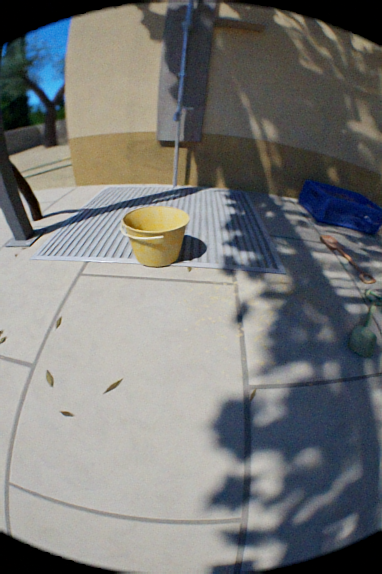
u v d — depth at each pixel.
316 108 0.674
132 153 0.984
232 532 0.147
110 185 1.129
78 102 0.690
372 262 0.727
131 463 0.253
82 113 0.752
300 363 0.411
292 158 0.953
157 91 0.682
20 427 0.262
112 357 0.401
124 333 0.445
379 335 0.464
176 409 0.336
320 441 0.280
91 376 0.367
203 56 0.489
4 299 0.479
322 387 0.366
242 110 0.758
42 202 0.966
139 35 0.360
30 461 0.215
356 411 0.318
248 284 0.576
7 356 0.367
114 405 0.331
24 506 0.131
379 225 0.875
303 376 0.389
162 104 0.735
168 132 0.870
